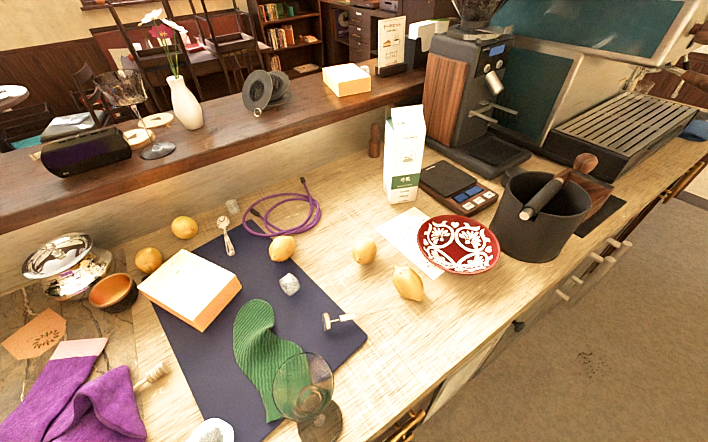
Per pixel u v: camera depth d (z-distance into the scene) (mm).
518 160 807
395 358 469
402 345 483
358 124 875
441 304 533
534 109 808
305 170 862
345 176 839
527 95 808
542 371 1241
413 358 467
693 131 877
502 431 1099
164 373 462
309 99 855
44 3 2606
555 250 566
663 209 1902
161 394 447
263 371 456
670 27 549
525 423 1113
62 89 2971
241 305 547
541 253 568
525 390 1193
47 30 2702
